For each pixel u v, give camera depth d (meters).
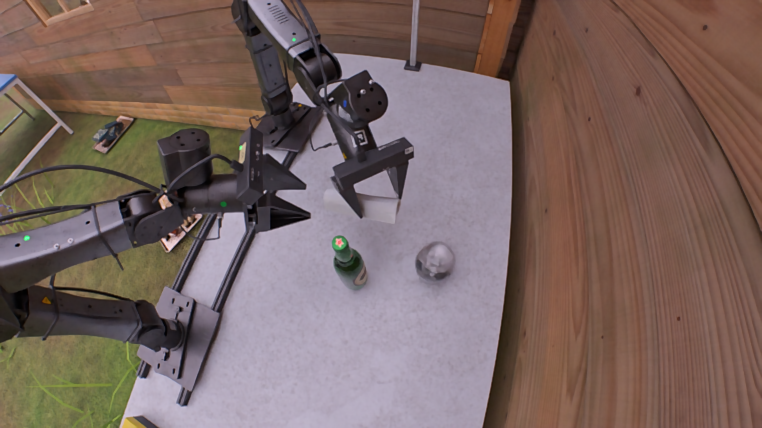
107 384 0.983
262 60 0.558
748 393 0.098
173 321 0.488
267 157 0.427
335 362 0.518
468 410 0.468
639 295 0.247
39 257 0.187
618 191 0.330
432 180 0.743
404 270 0.621
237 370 0.496
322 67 0.388
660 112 0.250
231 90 1.577
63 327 0.236
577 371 0.318
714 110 0.169
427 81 0.967
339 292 0.594
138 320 0.361
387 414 0.467
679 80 0.214
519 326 0.577
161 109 1.897
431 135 0.826
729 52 0.147
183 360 0.472
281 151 0.796
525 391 0.438
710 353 0.137
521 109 0.942
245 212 0.374
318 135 0.826
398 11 0.986
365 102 0.375
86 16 1.111
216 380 0.480
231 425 0.435
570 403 0.303
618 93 0.343
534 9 0.853
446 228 0.673
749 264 0.125
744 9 0.126
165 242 1.454
